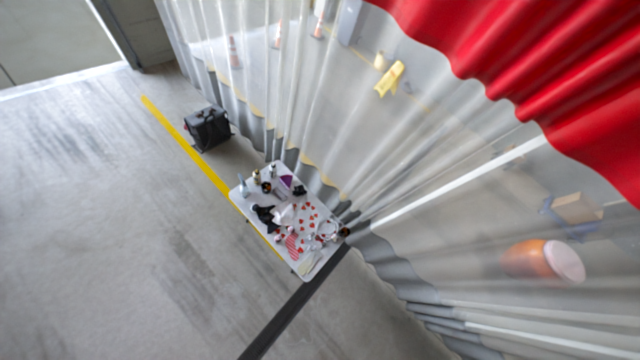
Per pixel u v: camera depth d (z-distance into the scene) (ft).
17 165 6.430
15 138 6.757
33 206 6.065
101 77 8.586
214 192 7.588
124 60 9.125
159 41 9.081
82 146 7.166
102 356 5.064
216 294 6.209
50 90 7.788
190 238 6.713
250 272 6.700
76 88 8.087
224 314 6.039
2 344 4.757
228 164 8.235
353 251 7.890
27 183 6.283
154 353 5.313
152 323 5.563
